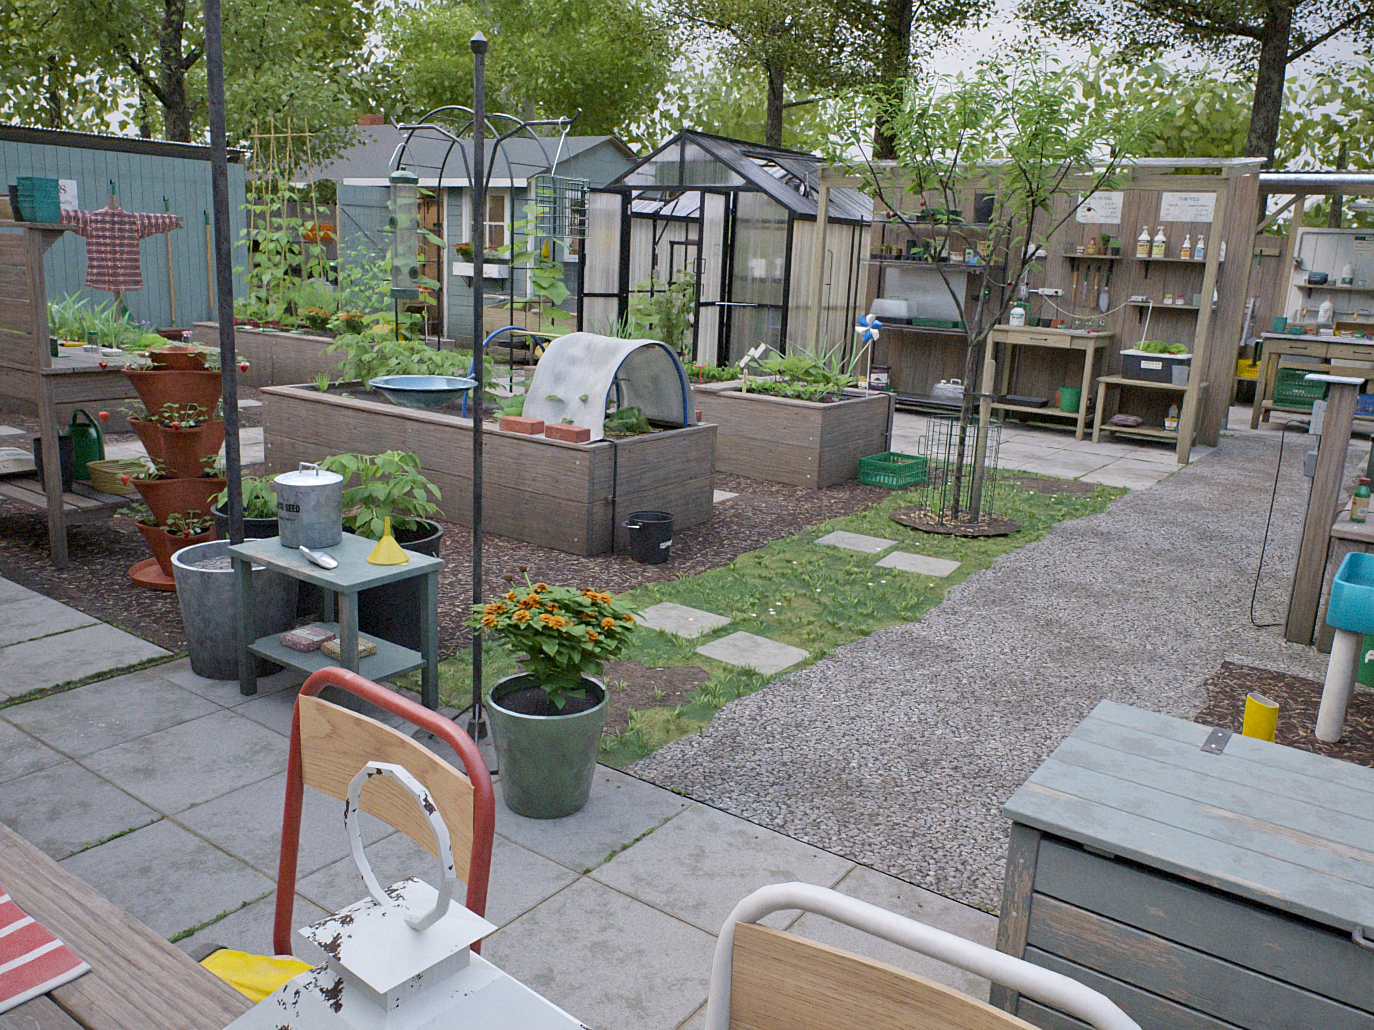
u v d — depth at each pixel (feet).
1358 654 11.665
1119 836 5.221
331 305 33.348
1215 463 26.890
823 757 10.018
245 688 10.696
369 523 11.889
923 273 33.178
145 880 7.617
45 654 11.508
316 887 7.635
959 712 11.171
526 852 8.209
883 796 9.332
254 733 9.936
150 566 14.570
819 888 2.986
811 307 31.702
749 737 10.359
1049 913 5.489
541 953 7.043
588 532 16.036
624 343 16.696
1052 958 5.518
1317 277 38.000
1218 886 4.925
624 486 16.551
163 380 13.356
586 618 8.423
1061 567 16.772
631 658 12.223
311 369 30.262
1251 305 38.098
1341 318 38.228
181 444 13.434
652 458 17.009
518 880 7.842
